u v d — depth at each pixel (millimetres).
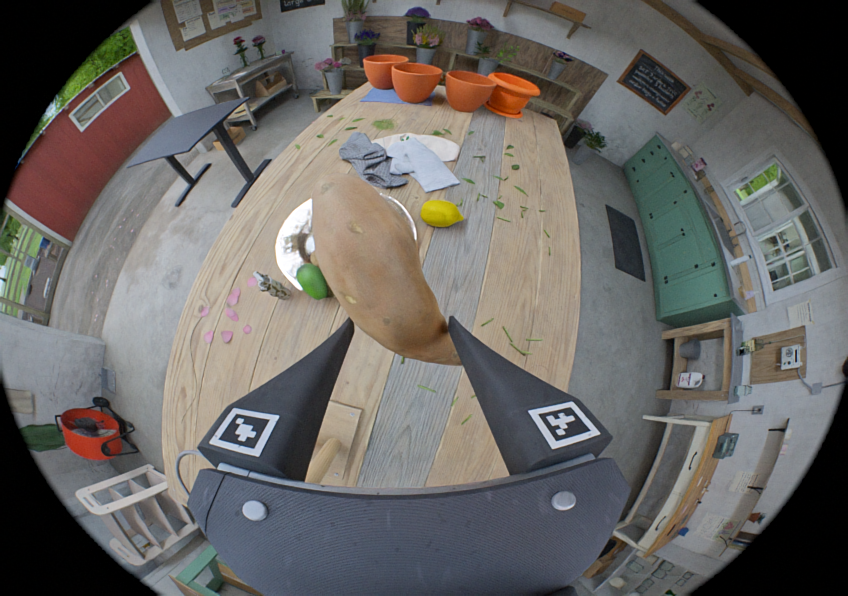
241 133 1680
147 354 1053
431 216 524
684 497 479
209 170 1578
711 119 771
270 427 54
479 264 566
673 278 1495
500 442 70
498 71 1655
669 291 1529
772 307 556
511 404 72
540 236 622
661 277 1651
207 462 330
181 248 1334
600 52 909
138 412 872
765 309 637
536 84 1689
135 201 1372
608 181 2168
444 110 770
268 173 582
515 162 706
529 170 703
